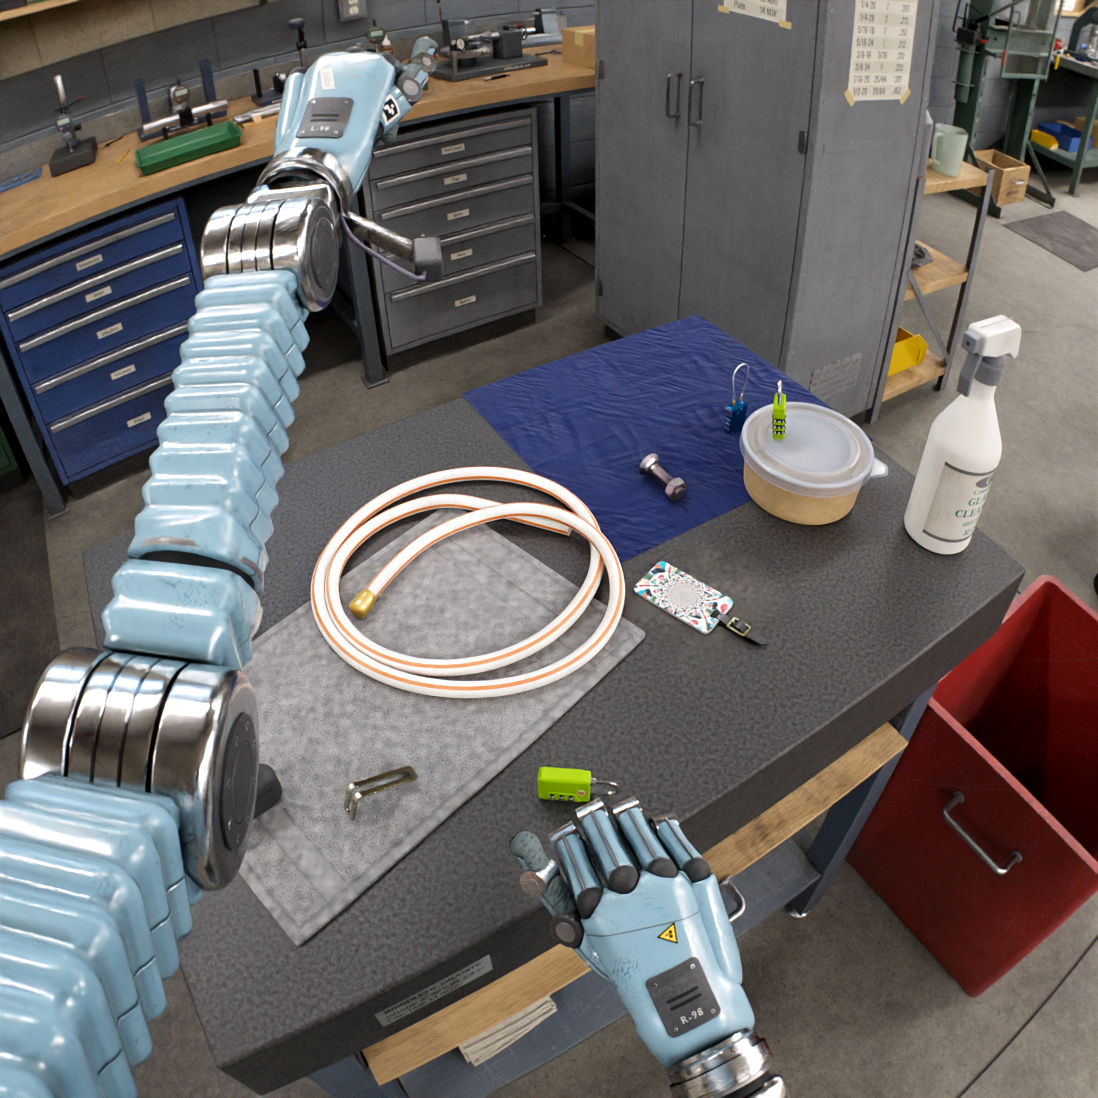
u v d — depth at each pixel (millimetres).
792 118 1698
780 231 1904
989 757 1072
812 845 1289
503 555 835
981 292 3272
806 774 740
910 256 2132
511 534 862
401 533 868
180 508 366
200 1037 1277
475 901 585
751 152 1868
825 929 1416
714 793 644
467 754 672
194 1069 1232
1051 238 3863
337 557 820
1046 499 2265
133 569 343
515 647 732
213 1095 1200
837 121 1671
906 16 1565
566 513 838
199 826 282
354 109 503
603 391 1044
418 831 623
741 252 2065
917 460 2397
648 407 1017
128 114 2300
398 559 813
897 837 1340
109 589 820
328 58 515
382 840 617
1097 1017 1201
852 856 1488
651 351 1113
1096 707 1294
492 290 2775
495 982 794
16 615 2013
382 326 2631
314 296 442
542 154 3322
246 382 390
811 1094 1193
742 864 879
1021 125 4203
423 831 623
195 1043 1268
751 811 712
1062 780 1421
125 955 208
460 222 2549
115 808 252
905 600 782
